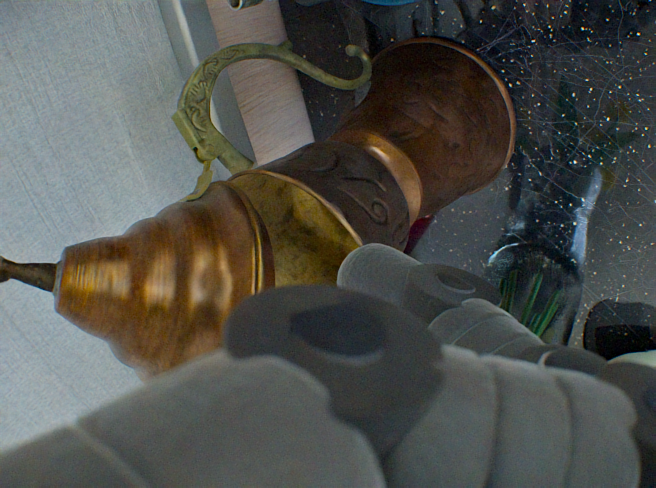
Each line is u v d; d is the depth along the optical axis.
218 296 0.122
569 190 0.265
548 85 0.232
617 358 0.291
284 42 0.199
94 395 0.213
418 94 0.224
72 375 0.200
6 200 0.159
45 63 0.161
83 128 0.187
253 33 0.293
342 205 0.158
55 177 0.179
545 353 0.069
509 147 0.265
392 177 0.190
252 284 0.121
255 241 0.126
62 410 0.197
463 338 0.080
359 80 0.237
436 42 0.250
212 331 0.120
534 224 0.297
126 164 0.213
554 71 0.225
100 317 0.116
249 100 0.305
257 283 0.121
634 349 0.301
